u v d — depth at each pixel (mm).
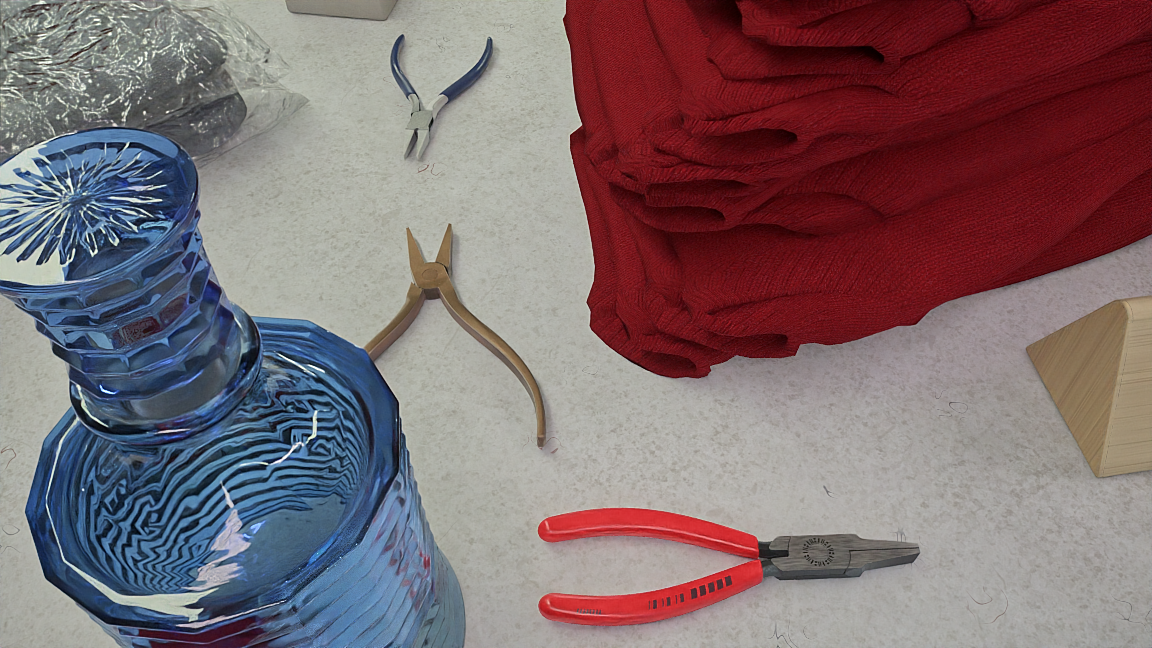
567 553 415
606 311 496
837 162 462
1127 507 424
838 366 478
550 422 459
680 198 436
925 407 461
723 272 451
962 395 465
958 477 436
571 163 579
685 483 437
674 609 389
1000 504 427
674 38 440
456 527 424
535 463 445
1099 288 508
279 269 527
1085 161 480
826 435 452
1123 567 406
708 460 444
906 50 385
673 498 432
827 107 396
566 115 608
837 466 441
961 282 442
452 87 615
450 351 488
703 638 390
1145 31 419
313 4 678
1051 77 468
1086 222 507
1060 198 465
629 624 390
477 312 504
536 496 434
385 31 672
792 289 441
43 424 463
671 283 471
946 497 430
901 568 408
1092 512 423
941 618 394
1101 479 434
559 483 438
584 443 451
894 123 396
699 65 424
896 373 474
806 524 422
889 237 455
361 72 641
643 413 462
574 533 413
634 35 476
